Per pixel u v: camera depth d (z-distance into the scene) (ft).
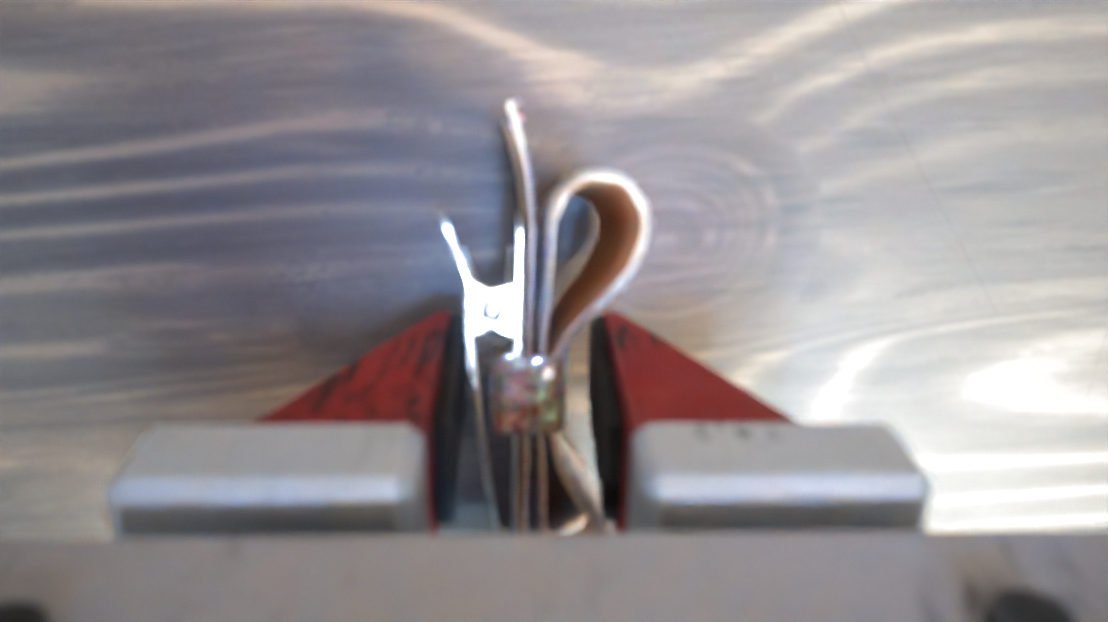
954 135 0.534
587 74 0.516
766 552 0.250
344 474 0.277
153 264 0.507
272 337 0.516
